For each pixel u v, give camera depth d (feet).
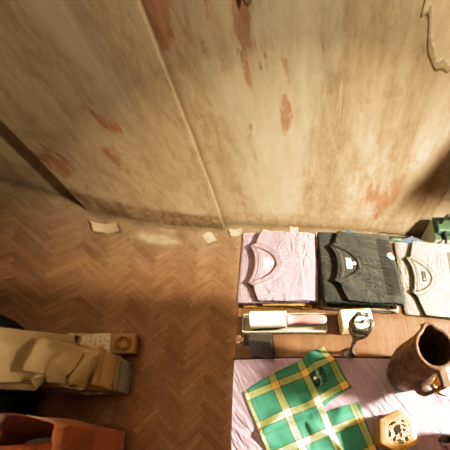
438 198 4.893
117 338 4.247
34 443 3.201
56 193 4.823
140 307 4.581
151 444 4.110
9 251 4.522
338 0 3.138
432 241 5.083
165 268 4.805
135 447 4.068
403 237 5.552
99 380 3.578
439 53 3.458
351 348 2.051
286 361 2.081
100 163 4.206
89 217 4.834
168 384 4.348
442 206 5.051
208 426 4.286
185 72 3.487
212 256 4.976
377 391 2.114
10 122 4.012
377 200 4.856
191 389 4.378
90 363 3.373
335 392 2.058
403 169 4.381
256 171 4.293
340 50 3.347
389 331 2.247
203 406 4.343
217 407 4.368
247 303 2.086
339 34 3.273
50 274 4.518
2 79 3.701
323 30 3.249
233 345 4.626
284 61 3.385
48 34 3.360
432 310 2.290
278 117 3.740
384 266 2.227
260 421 1.949
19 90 3.743
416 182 4.589
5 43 3.477
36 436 3.676
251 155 4.098
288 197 4.719
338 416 2.003
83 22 3.253
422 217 5.258
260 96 3.590
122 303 4.557
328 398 2.043
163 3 3.186
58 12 3.242
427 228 5.255
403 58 3.442
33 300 4.390
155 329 4.526
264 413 1.962
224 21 3.218
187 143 3.883
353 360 2.146
